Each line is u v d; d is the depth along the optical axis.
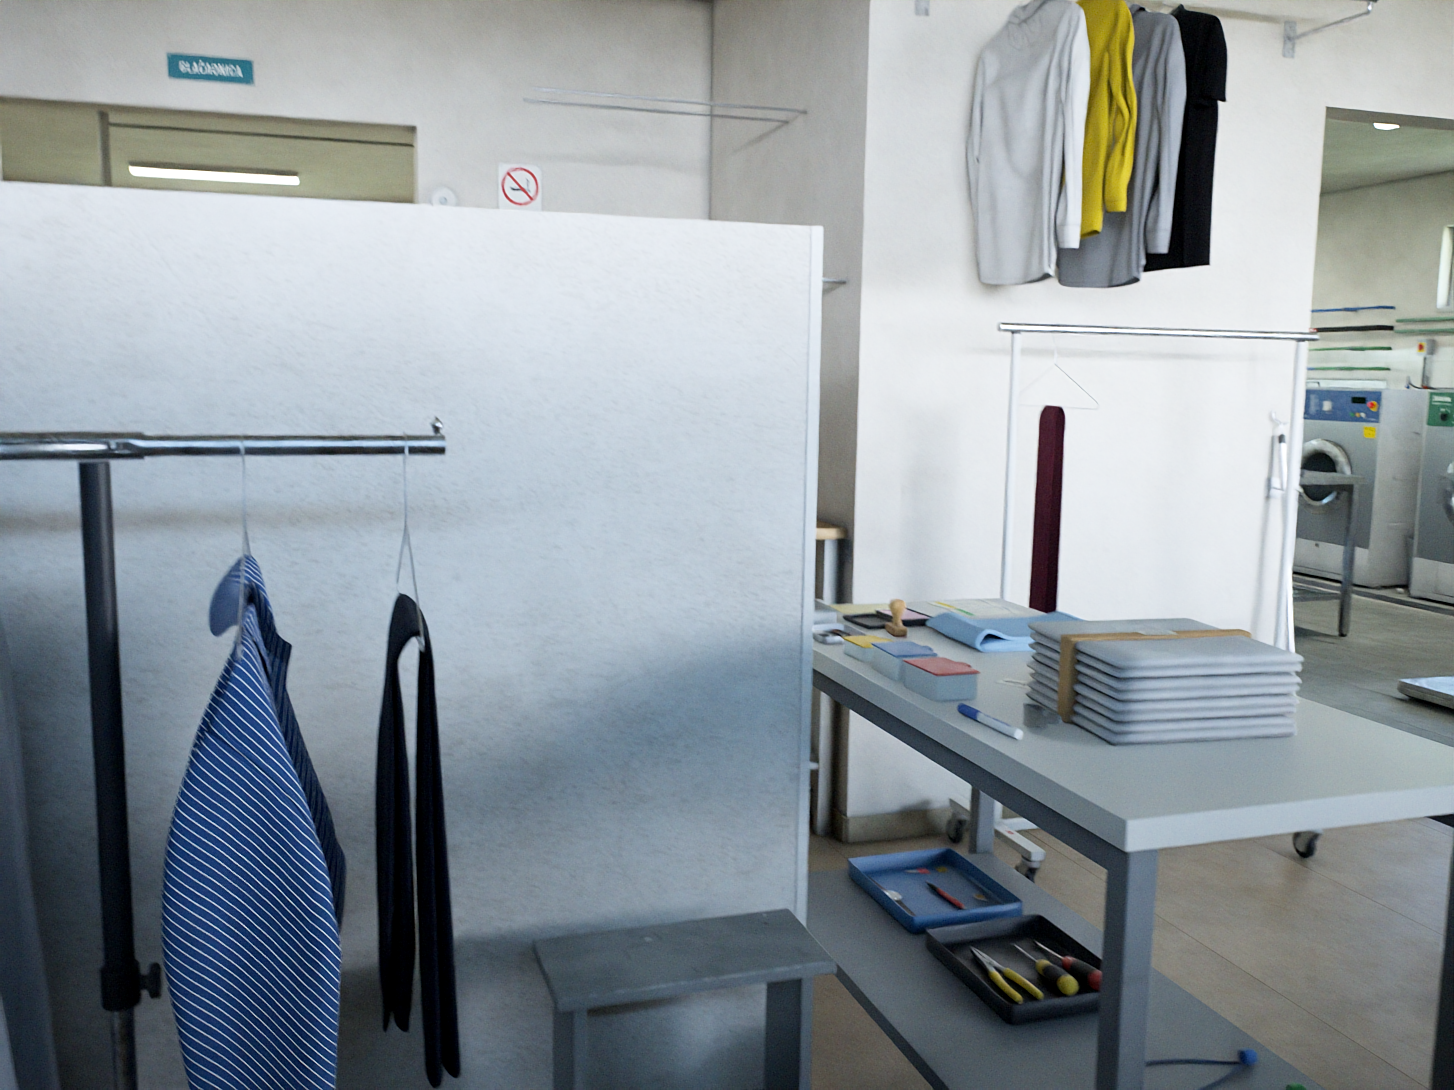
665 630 1.965
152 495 1.713
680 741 1.997
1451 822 1.613
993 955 2.264
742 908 2.068
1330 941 3.041
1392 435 8.221
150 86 4.080
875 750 3.632
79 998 1.767
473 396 1.828
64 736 1.717
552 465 1.877
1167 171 3.053
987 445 3.616
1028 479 3.672
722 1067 2.095
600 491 1.904
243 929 1.331
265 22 4.160
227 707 1.310
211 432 1.725
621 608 1.938
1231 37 3.691
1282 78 3.764
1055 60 3.028
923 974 2.194
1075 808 1.461
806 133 3.783
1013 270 3.258
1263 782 1.508
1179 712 1.663
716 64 4.579
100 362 1.672
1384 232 9.534
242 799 1.317
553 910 1.968
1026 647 2.219
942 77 3.428
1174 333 3.396
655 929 1.893
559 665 1.920
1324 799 1.452
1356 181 9.494
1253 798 1.449
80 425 1.674
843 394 3.574
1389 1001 2.749
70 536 1.688
